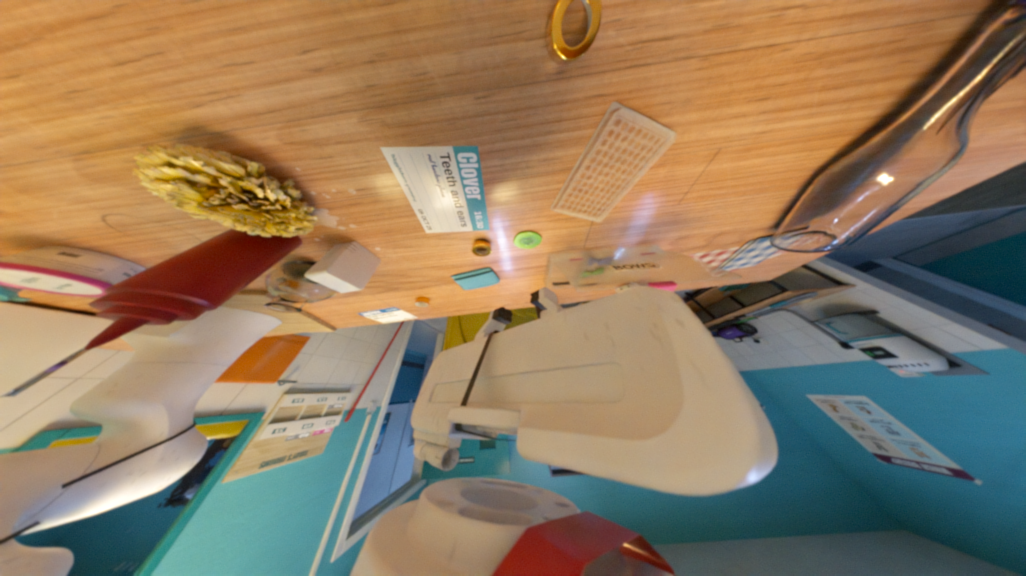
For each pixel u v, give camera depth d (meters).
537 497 0.076
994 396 1.083
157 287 0.155
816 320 1.550
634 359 0.059
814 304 1.676
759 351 2.149
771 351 2.042
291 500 0.930
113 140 0.161
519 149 0.193
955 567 1.179
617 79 0.154
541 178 0.221
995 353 1.060
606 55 0.142
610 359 0.065
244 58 0.130
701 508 1.642
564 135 0.185
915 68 0.163
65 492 0.233
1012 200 0.490
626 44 0.138
